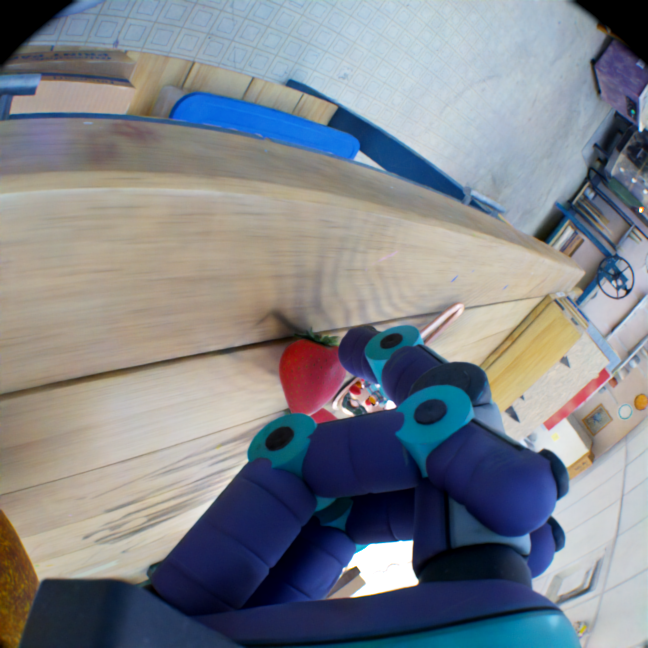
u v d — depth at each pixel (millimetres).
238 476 70
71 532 157
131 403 111
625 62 1253
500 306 323
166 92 551
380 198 125
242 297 106
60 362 79
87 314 75
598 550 1944
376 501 76
